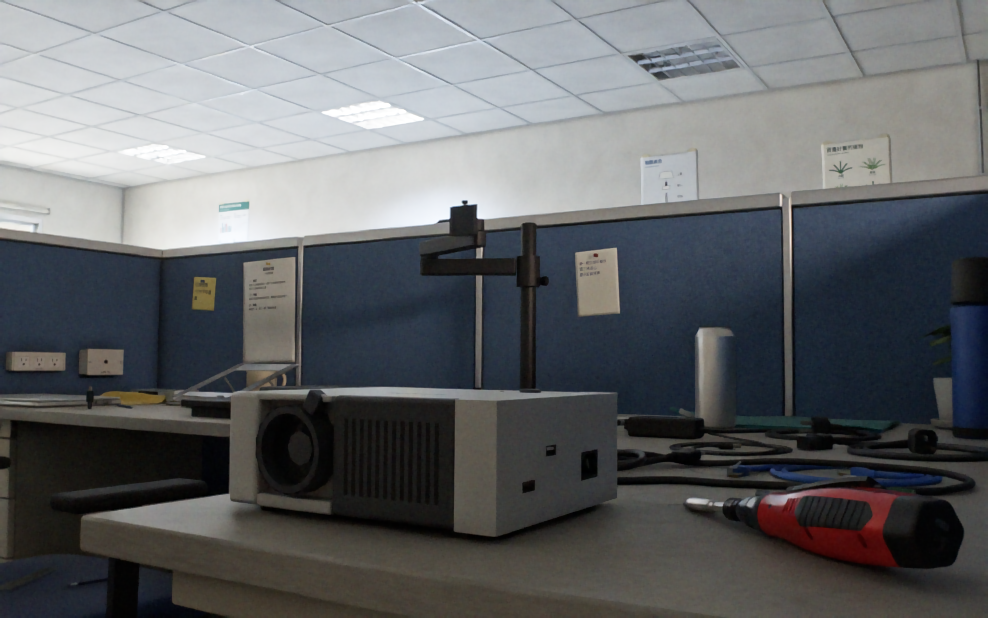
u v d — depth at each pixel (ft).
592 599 1.323
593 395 2.109
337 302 7.911
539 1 14.516
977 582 1.398
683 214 6.288
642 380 6.381
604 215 6.602
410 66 17.750
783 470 2.782
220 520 1.942
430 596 1.466
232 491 2.088
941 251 5.404
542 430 1.885
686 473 2.849
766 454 3.420
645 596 1.334
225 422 5.047
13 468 6.359
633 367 6.423
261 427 2.025
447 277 7.311
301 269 8.153
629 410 6.420
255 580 1.674
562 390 6.708
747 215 6.052
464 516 1.750
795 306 5.852
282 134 23.192
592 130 21.210
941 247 5.405
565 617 1.337
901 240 5.529
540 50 16.828
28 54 16.967
